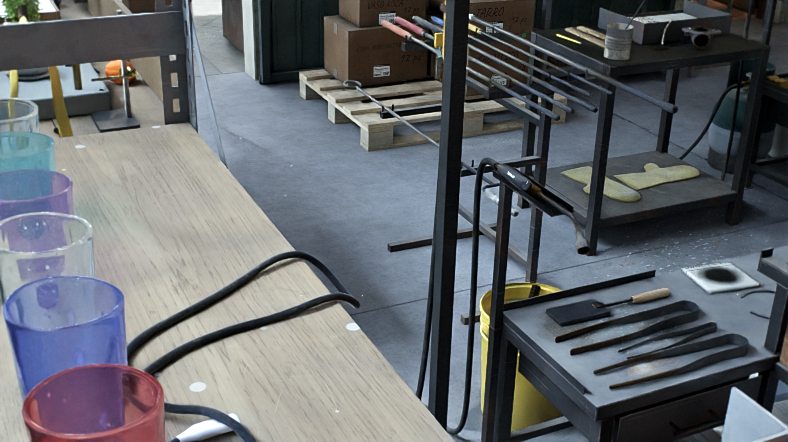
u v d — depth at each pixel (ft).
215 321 3.040
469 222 14.154
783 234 14.053
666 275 9.168
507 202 7.862
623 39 12.287
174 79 9.152
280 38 19.582
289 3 19.378
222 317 3.062
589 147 17.041
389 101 17.540
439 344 8.427
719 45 13.185
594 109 9.876
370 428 2.574
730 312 8.575
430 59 18.844
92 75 9.885
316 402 2.672
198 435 2.478
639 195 13.755
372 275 12.633
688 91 20.124
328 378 2.776
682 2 24.110
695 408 7.767
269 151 16.488
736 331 8.288
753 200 15.132
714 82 20.746
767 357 7.934
